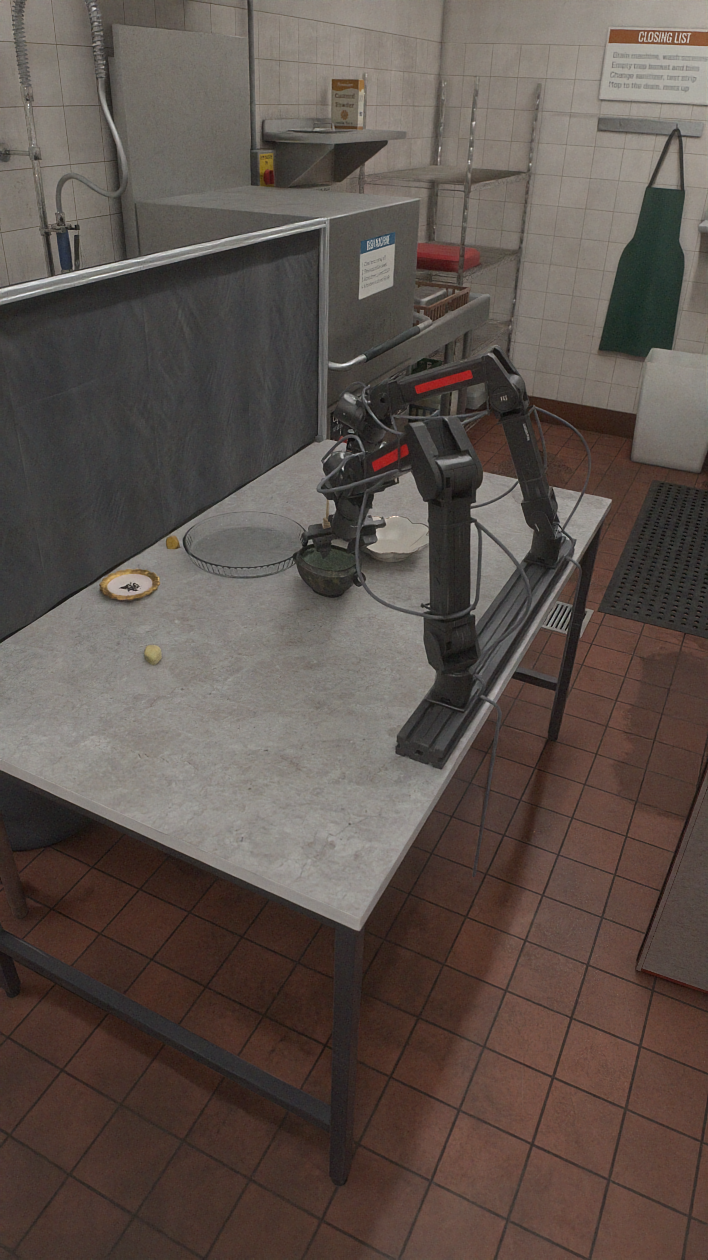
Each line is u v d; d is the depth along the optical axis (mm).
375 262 2635
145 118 2493
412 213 2787
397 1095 1680
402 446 1301
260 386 2159
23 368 1463
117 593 1728
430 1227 1475
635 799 2415
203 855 1171
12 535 1537
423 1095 1681
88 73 2368
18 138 2221
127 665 1527
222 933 1999
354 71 3672
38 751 1326
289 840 1185
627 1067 1737
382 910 2068
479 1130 1623
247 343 2058
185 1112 1638
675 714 2753
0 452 1460
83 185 2473
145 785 1269
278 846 1175
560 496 2215
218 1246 1440
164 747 1343
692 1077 1719
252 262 1979
